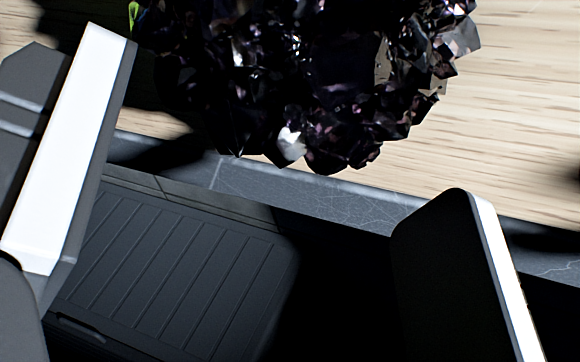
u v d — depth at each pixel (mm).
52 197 52
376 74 96
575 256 166
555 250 168
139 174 1990
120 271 1836
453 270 93
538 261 176
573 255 166
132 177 2038
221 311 1664
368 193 189
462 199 96
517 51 121
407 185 175
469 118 142
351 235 1645
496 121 139
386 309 1941
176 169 239
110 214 2025
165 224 1939
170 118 208
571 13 110
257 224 1878
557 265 173
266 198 223
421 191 174
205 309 1684
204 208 1967
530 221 163
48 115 62
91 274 1849
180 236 1890
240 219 1907
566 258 168
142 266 1833
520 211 161
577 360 1625
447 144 152
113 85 64
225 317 1648
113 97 63
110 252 1898
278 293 1674
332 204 204
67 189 53
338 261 1819
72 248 50
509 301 84
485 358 81
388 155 167
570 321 1484
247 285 1710
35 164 53
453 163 157
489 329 82
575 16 110
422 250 101
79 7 179
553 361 1693
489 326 83
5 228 52
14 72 62
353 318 2141
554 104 128
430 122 149
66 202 52
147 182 2014
